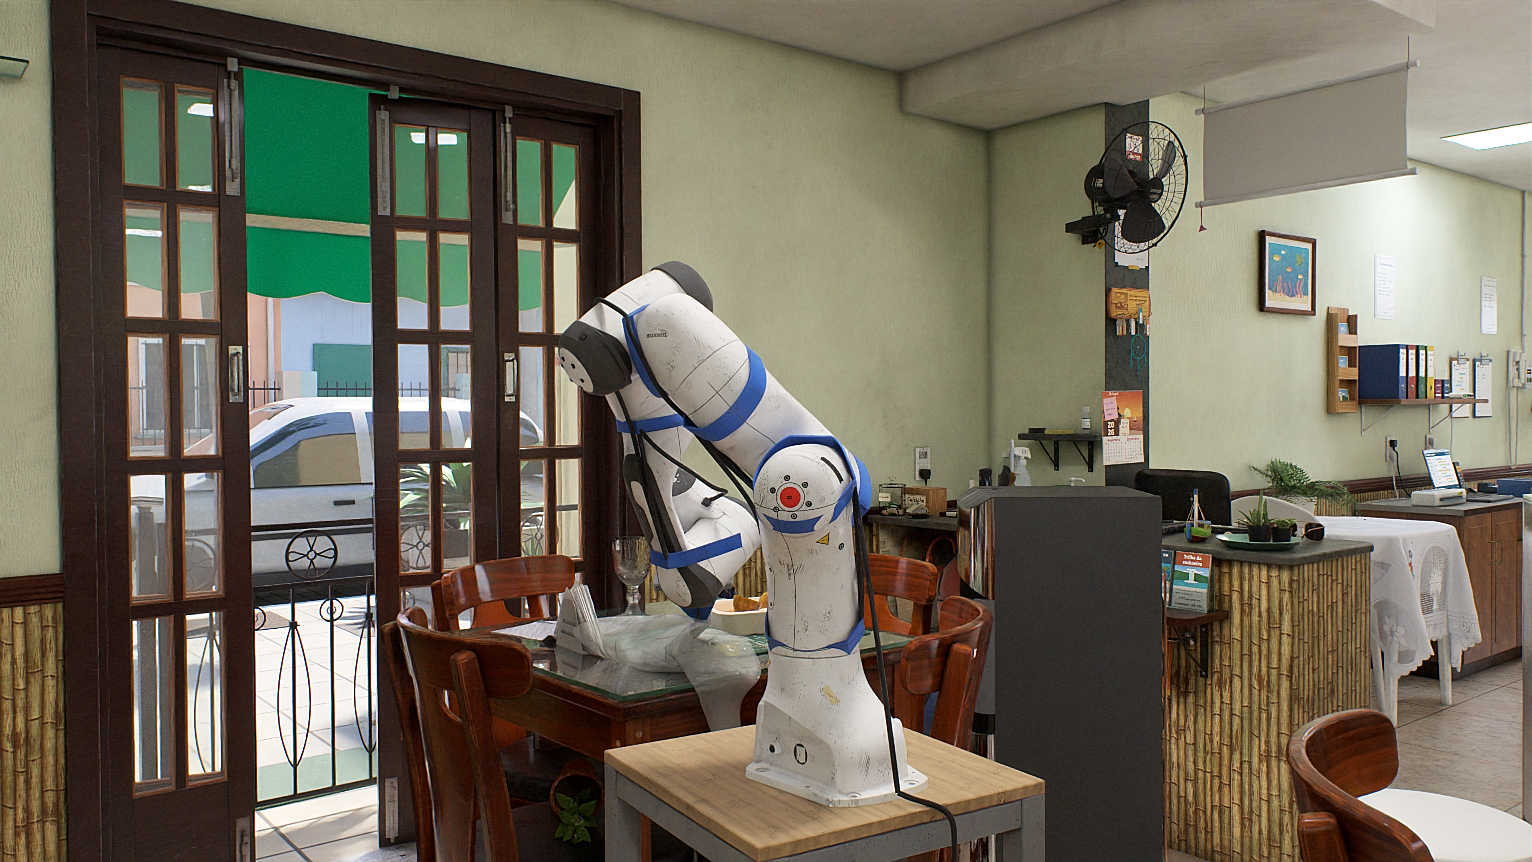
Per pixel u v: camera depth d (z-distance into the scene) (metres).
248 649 2.932
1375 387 5.331
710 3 3.472
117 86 2.739
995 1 3.473
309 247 4.063
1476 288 6.280
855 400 4.093
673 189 3.605
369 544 7.911
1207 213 4.631
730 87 3.738
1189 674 3.151
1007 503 2.299
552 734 1.950
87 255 2.609
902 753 1.316
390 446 3.220
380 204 3.198
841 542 1.329
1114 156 3.796
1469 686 5.017
